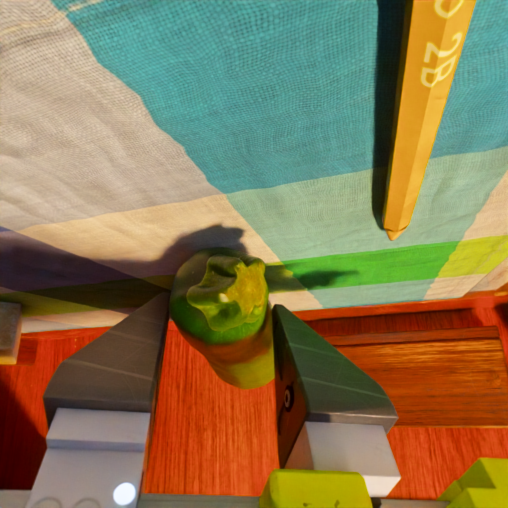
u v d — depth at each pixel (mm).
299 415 111
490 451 326
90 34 53
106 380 102
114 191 98
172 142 78
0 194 97
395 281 212
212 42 55
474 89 66
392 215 101
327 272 187
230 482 380
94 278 181
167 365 431
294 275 190
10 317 218
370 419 108
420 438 343
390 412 109
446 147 84
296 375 119
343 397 111
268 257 159
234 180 94
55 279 180
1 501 95
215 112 70
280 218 119
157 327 130
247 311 104
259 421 387
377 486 101
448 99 68
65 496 85
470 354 317
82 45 55
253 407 392
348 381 119
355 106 69
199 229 125
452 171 94
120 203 104
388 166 85
